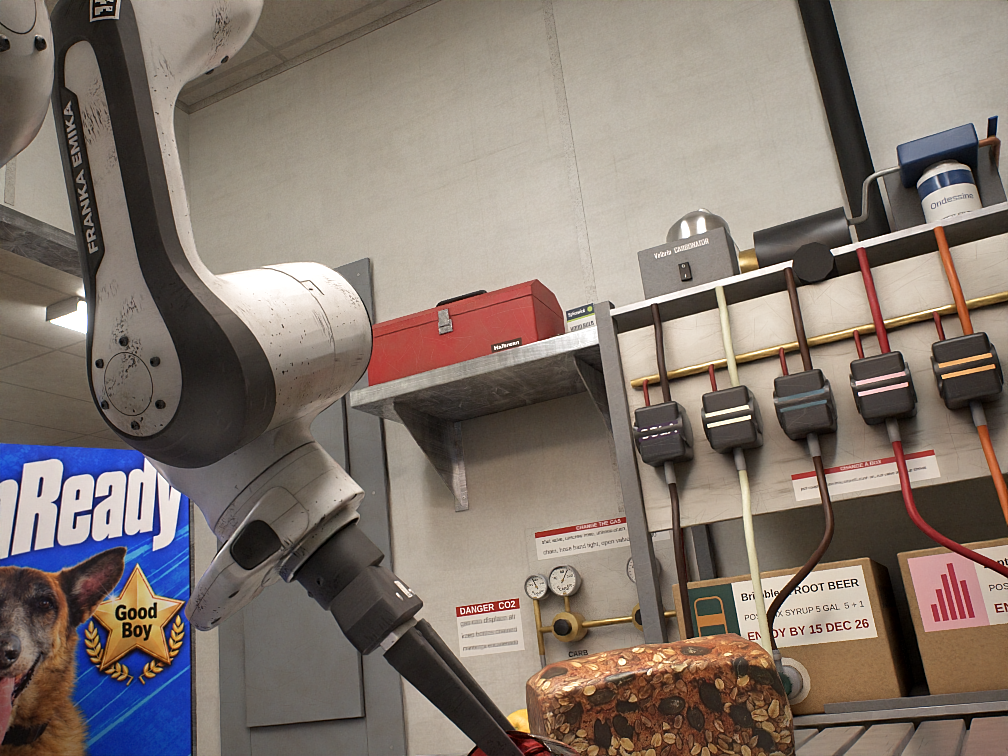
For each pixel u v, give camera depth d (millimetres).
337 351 536
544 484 2026
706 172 2017
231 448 470
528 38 2317
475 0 2423
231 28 518
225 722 2238
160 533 678
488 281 2210
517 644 1966
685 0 2137
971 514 1640
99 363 455
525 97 2281
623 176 2108
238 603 544
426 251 2313
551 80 2257
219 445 465
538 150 2229
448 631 2052
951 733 939
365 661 2101
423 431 2017
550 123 2230
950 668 1216
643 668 839
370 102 2510
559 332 1989
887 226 1772
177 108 2797
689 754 821
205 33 497
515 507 2046
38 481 635
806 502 1345
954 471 1266
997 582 1214
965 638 1216
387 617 514
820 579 1312
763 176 1956
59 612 619
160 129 465
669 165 2062
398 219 2376
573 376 1901
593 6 2250
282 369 487
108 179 458
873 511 1714
